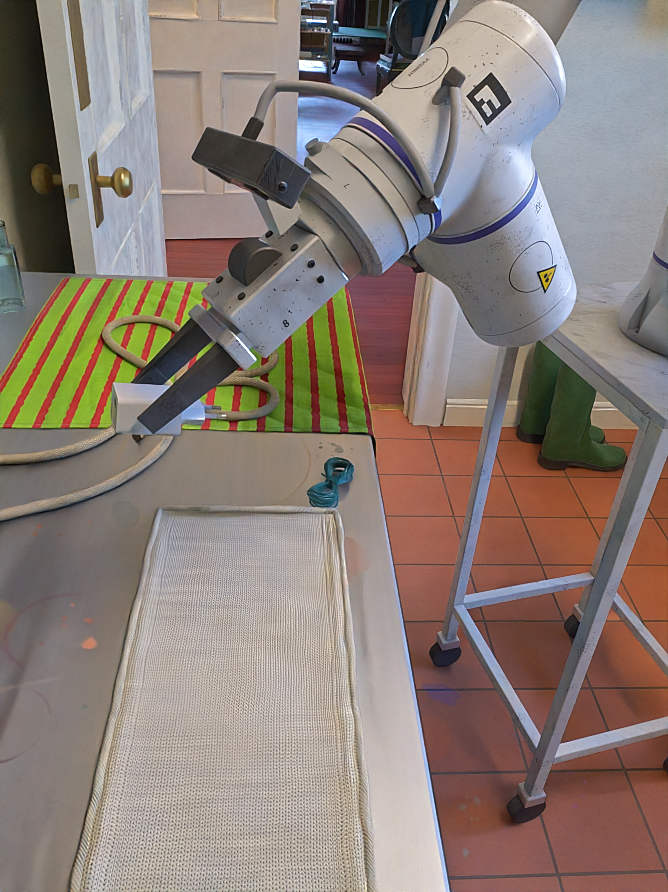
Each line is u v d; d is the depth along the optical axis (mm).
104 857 444
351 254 532
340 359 992
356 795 486
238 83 3574
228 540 683
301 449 818
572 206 2183
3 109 1325
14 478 746
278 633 595
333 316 1102
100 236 1374
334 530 697
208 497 740
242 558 664
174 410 526
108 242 1442
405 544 2058
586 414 2288
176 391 519
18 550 663
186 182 3773
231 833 462
